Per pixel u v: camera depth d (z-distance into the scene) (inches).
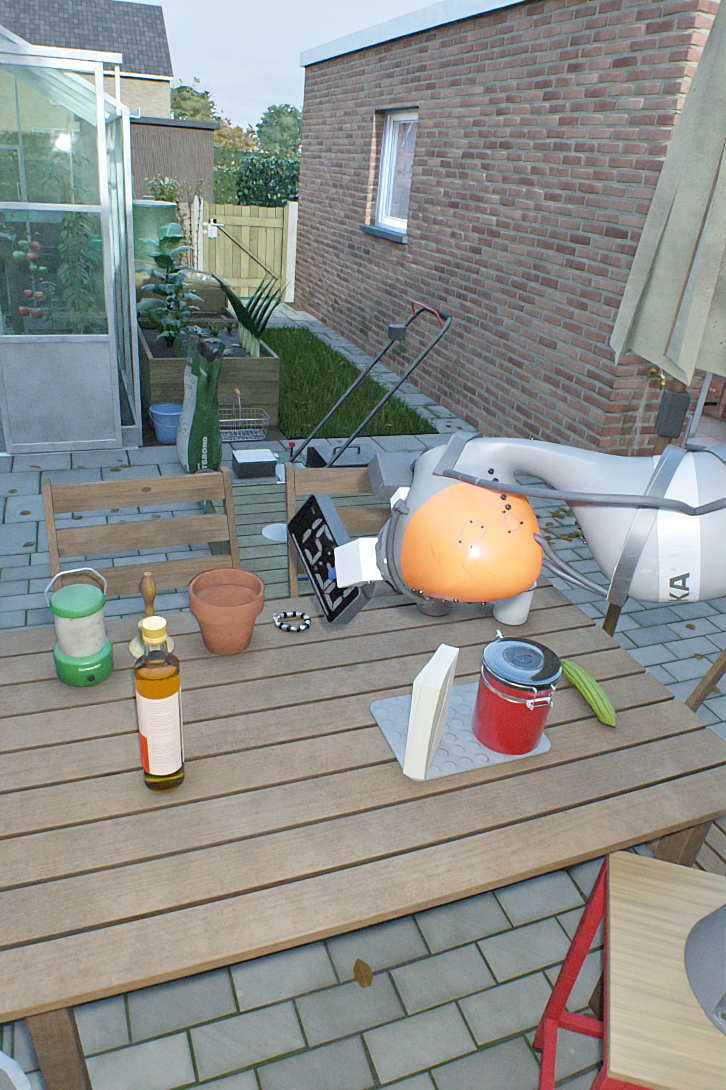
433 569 26.53
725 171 57.86
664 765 46.77
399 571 29.63
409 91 216.42
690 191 61.41
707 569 23.56
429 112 206.24
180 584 68.91
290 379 226.41
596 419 152.28
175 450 165.78
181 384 172.55
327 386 219.40
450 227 202.16
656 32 125.02
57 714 46.09
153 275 218.78
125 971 31.83
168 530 68.53
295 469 73.12
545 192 160.44
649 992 37.79
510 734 45.35
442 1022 58.43
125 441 164.29
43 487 64.37
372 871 37.87
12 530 125.90
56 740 44.06
